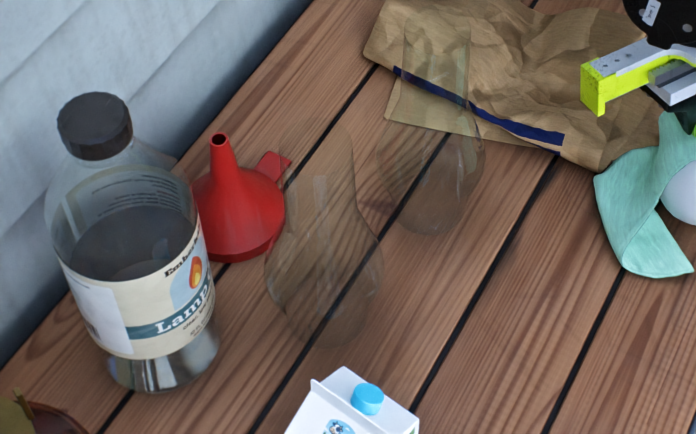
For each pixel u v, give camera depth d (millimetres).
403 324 849
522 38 1019
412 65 977
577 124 943
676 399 824
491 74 971
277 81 983
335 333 841
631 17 727
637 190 914
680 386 830
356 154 941
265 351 830
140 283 690
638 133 963
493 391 820
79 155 629
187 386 811
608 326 856
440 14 998
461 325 854
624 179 928
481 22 1003
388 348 836
